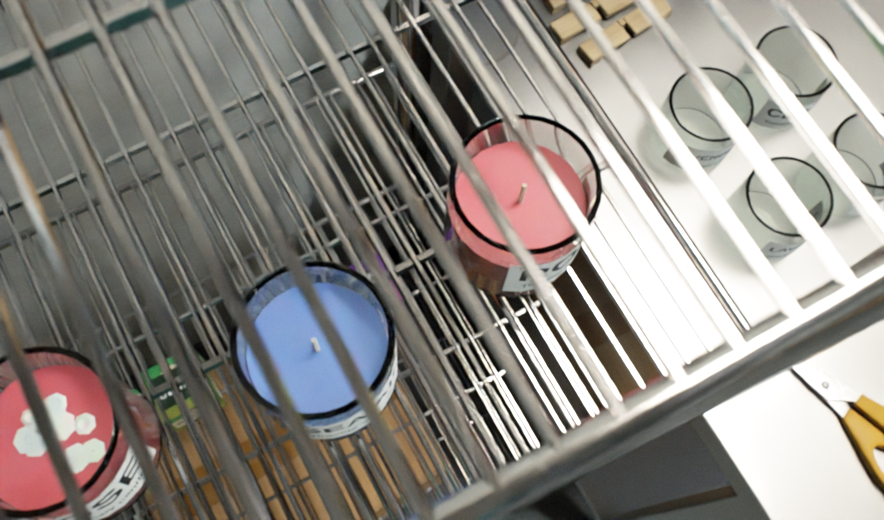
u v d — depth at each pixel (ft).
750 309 2.512
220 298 2.501
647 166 2.652
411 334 0.578
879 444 2.357
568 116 2.702
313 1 2.861
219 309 4.836
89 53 2.547
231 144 0.620
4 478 1.273
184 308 4.573
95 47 2.538
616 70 0.650
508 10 0.662
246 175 0.612
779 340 0.583
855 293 0.594
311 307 0.584
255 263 4.525
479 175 0.616
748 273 2.547
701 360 0.579
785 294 0.592
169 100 2.938
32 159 2.845
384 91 3.624
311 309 0.584
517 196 1.435
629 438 0.567
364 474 3.554
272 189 3.890
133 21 0.670
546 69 0.647
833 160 0.626
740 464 2.369
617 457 2.607
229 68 2.950
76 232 1.571
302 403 1.317
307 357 1.340
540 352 4.737
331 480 0.549
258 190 0.609
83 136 0.622
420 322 1.530
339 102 3.517
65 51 0.661
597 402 4.304
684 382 0.571
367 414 0.562
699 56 2.782
